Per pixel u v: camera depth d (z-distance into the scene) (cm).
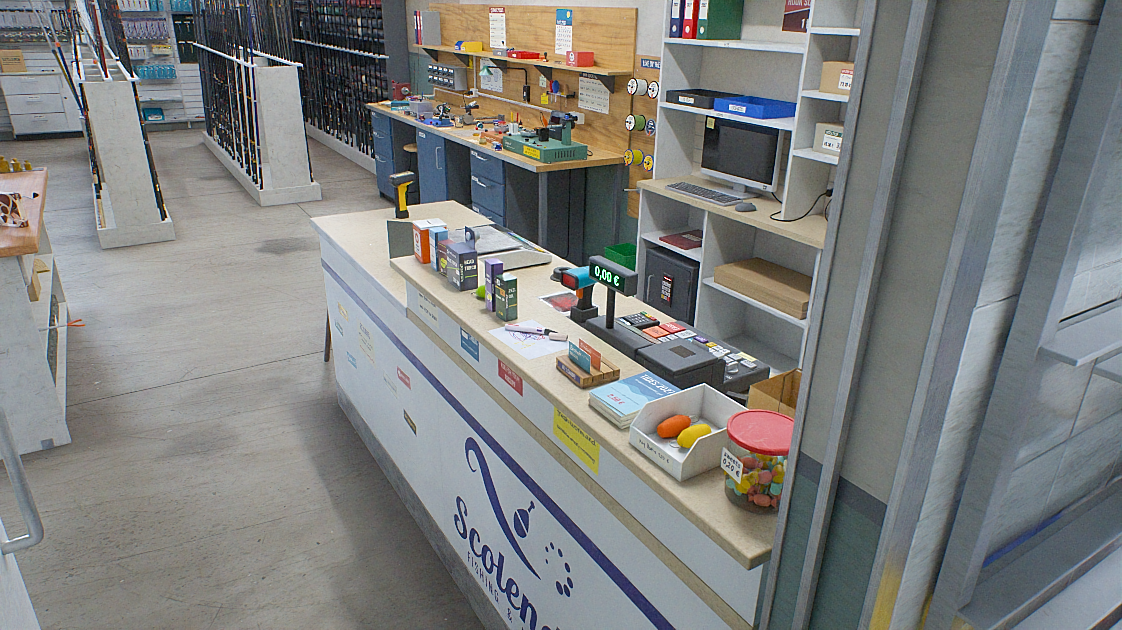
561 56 505.2
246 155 723.6
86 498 277.9
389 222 250.3
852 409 75.9
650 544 129.2
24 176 378.9
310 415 336.7
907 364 69.9
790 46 310.1
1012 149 61.2
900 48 64.3
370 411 296.9
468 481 211.7
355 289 278.9
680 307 392.5
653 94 414.9
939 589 84.8
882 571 77.0
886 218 67.3
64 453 304.9
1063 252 66.4
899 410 71.7
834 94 295.2
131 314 439.4
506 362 157.1
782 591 91.6
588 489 145.0
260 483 288.7
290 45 664.2
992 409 75.1
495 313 178.1
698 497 112.7
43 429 304.3
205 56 860.2
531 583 185.9
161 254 542.8
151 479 289.7
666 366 161.2
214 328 423.2
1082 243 67.1
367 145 826.2
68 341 403.4
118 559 248.2
